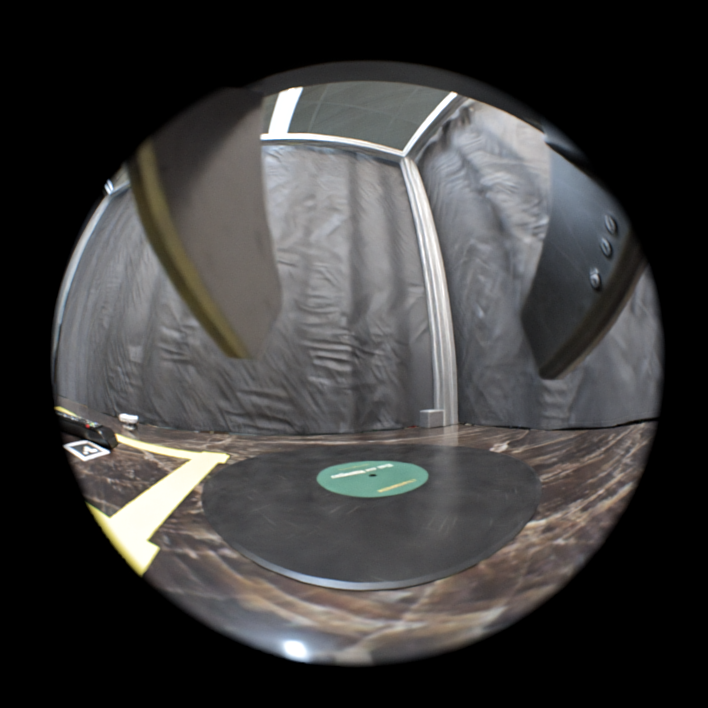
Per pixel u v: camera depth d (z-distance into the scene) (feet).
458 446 0.940
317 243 1.726
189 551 0.181
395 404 1.702
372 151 1.968
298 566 0.229
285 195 1.658
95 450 0.293
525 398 1.156
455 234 1.676
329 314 1.653
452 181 1.592
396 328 1.786
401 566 0.231
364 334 1.736
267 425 1.412
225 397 1.403
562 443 0.625
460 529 0.308
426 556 0.248
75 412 0.458
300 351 1.584
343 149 1.905
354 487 0.574
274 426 1.435
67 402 0.495
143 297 1.232
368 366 1.717
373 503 0.471
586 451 0.432
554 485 0.347
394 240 1.927
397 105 3.029
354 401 1.577
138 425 1.004
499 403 1.347
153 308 1.259
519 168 0.845
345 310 1.651
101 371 0.981
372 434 1.471
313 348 1.619
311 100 2.727
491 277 1.407
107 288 1.022
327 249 1.721
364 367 1.694
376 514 0.415
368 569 0.230
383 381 1.726
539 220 0.896
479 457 0.729
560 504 0.252
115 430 0.669
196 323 1.354
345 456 0.912
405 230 1.987
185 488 0.421
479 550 0.227
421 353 1.824
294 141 1.696
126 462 0.395
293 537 0.314
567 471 0.381
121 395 1.046
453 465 0.691
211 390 1.386
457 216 1.620
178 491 0.389
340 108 3.235
